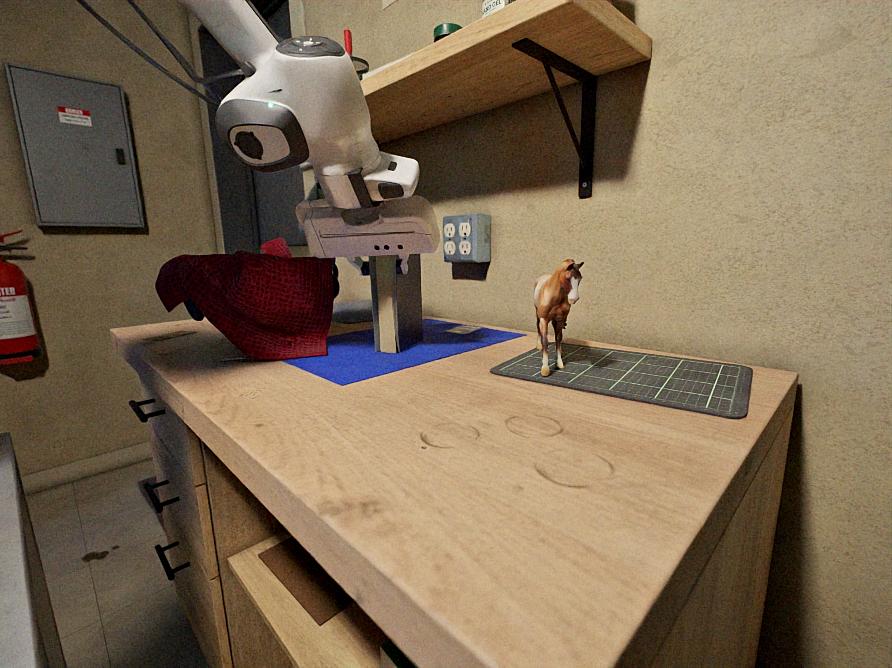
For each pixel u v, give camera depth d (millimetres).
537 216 836
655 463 341
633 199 702
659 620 224
